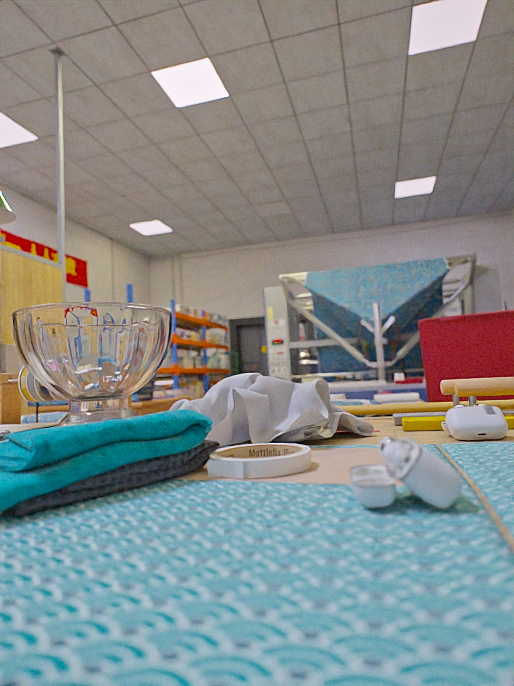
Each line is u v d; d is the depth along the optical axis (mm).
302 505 291
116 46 3986
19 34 3793
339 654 134
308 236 9706
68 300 7749
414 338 4182
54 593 184
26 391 836
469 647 134
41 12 3586
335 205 8012
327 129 5522
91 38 3879
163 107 4902
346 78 4589
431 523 243
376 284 4667
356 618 153
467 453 436
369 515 263
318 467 407
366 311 4274
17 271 3350
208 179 6709
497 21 3941
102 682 127
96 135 5376
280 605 164
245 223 8679
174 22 3758
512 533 222
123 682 126
